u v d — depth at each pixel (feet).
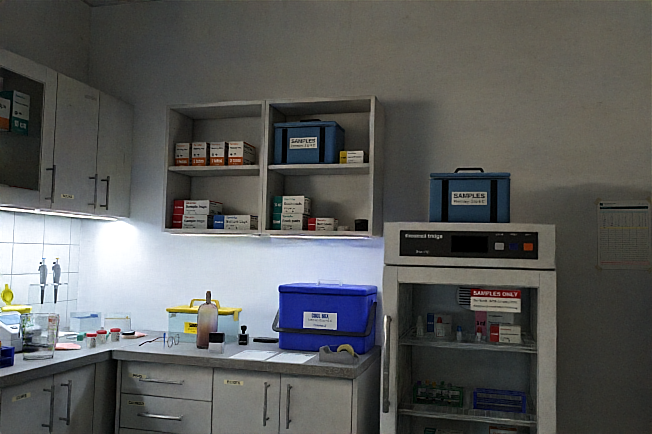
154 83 10.548
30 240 9.579
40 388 7.094
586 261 8.481
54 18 10.064
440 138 9.143
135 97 10.634
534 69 8.838
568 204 8.593
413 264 7.095
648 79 8.417
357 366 7.412
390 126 9.364
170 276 10.222
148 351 8.115
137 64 10.666
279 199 9.016
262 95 9.980
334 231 8.576
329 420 7.456
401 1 9.445
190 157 9.515
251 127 9.882
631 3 8.540
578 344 8.440
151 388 8.142
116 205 10.098
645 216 8.312
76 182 9.108
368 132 9.345
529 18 8.904
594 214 8.493
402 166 9.273
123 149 10.278
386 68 9.441
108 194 9.649
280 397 7.646
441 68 9.208
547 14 8.839
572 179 8.601
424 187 9.161
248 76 10.071
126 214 10.380
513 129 8.864
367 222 8.698
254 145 9.847
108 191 9.649
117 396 8.274
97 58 10.901
